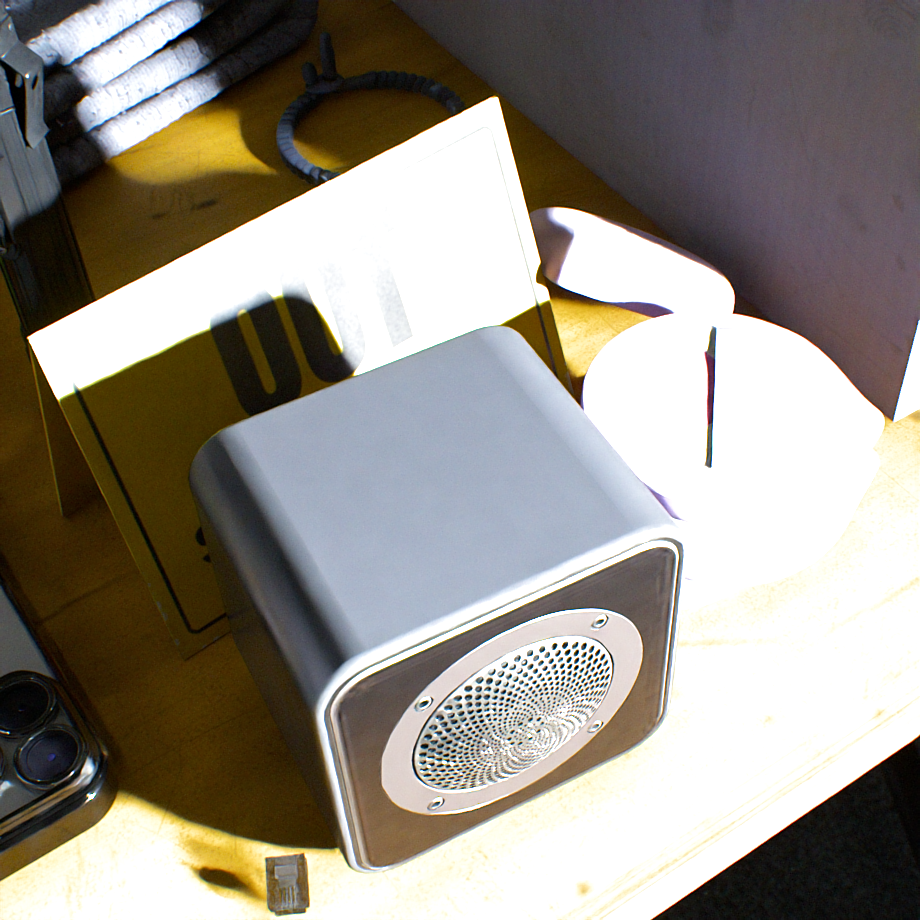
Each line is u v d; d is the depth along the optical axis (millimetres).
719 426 378
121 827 363
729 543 374
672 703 379
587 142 530
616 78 493
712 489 364
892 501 422
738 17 421
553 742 332
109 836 362
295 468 314
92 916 348
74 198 543
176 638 393
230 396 380
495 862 351
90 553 425
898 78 376
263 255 373
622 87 492
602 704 337
